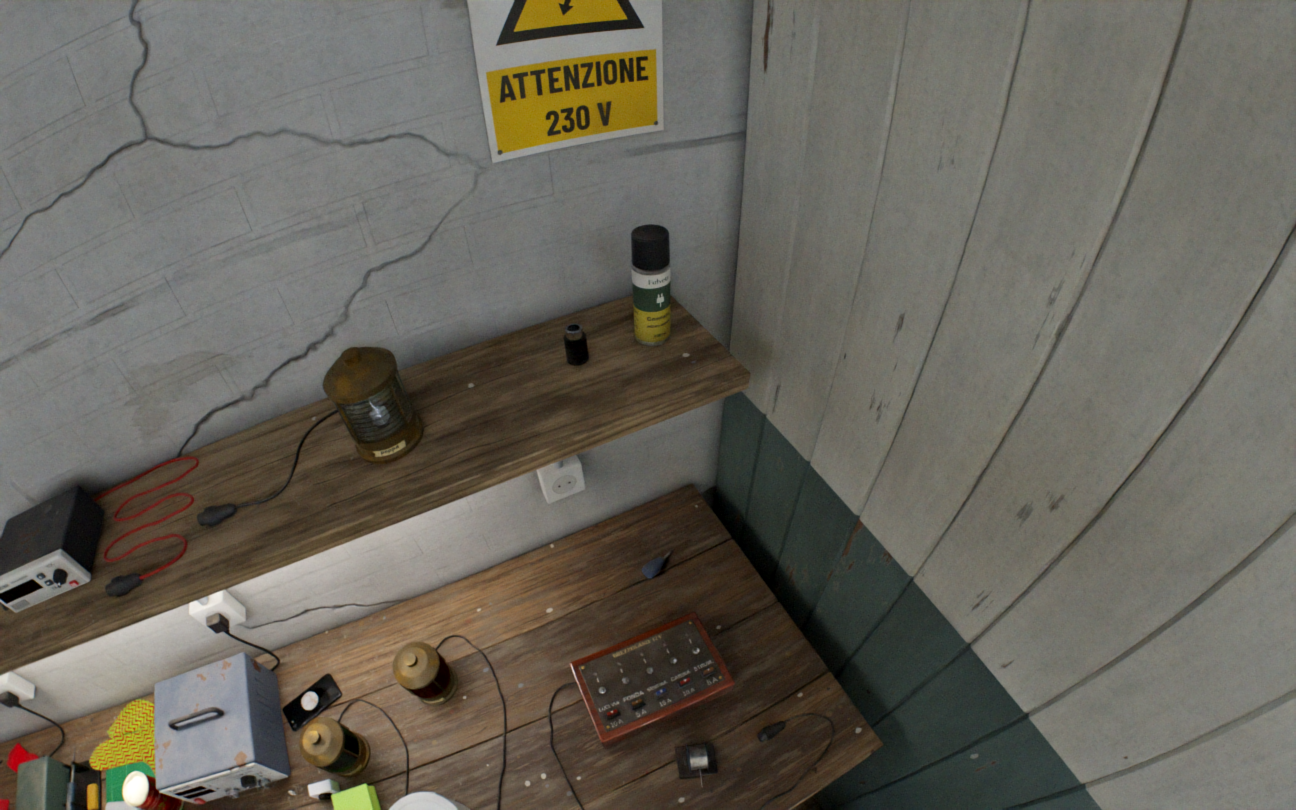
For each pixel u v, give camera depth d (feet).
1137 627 1.424
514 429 2.223
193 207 1.586
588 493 3.880
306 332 2.163
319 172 1.780
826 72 1.919
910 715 2.941
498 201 2.238
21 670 2.173
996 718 2.223
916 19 1.450
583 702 3.181
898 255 2.003
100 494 1.959
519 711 3.132
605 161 2.346
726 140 2.548
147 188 1.440
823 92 1.984
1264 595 0.973
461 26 1.681
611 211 2.536
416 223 2.121
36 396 1.558
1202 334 1.035
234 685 2.701
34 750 2.378
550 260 2.559
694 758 2.763
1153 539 1.322
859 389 2.525
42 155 1.123
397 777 2.784
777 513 3.750
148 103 1.269
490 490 3.385
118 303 1.605
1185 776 1.247
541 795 2.763
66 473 1.821
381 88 1.697
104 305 1.572
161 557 1.737
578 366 2.498
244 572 1.759
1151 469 1.286
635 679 3.128
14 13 0.788
